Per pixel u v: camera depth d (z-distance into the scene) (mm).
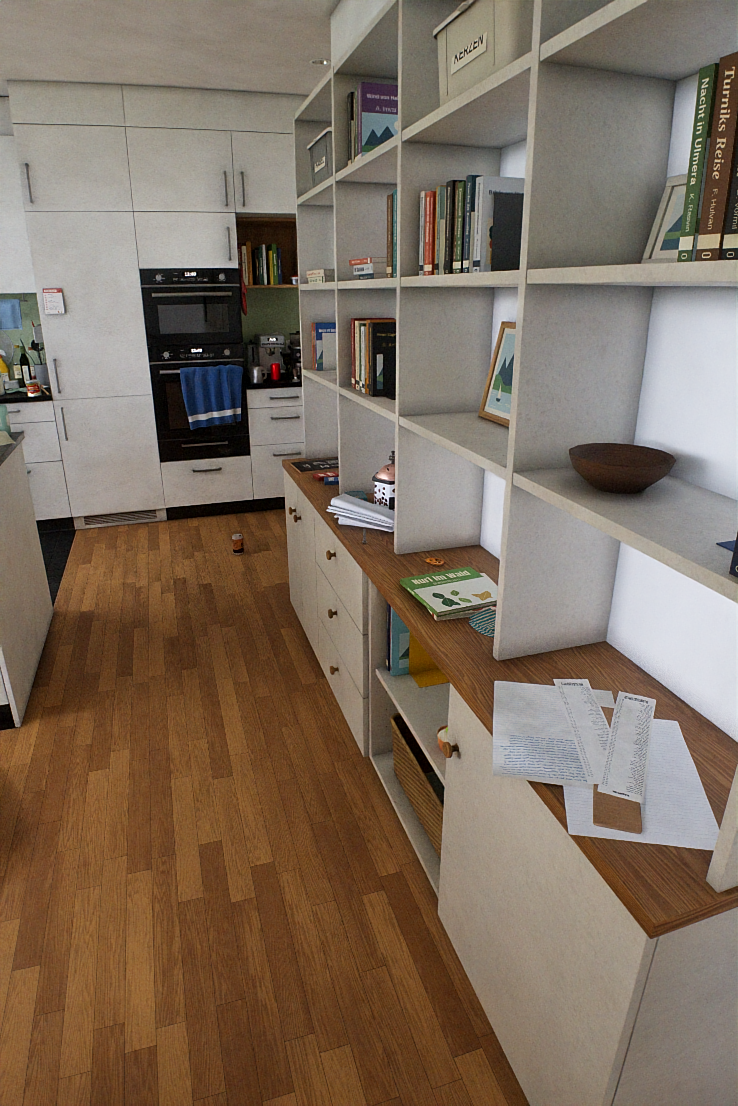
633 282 835
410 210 1541
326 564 2280
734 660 1056
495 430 1527
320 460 2851
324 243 2622
